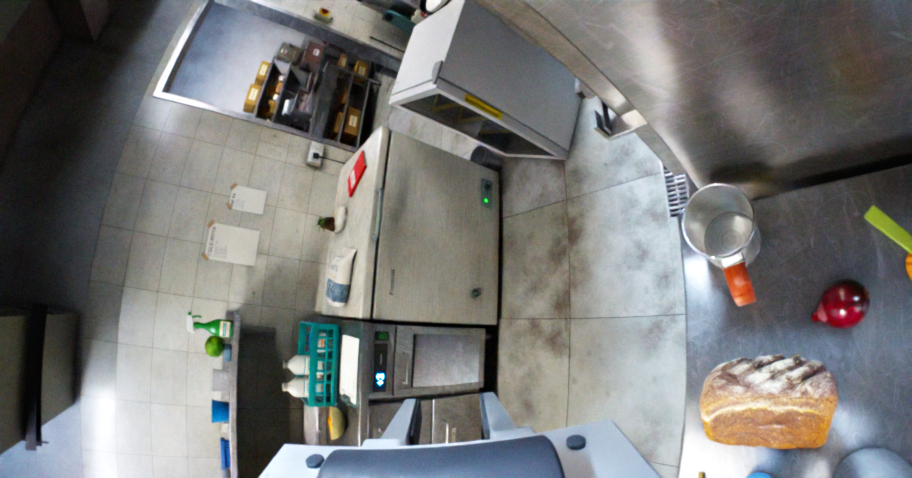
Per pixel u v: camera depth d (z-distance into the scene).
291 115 3.793
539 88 1.461
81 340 1.057
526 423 1.593
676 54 0.195
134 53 1.326
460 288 1.709
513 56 1.335
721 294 0.388
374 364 1.345
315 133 3.785
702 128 0.276
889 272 0.210
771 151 0.287
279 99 3.782
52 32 0.911
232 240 1.667
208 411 1.423
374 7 2.175
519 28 0.234
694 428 0.375
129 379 1.189
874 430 0.189
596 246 1.476
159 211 1.419
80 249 1.113
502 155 2.114
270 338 1.724
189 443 1.314
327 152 2.117
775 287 0.328
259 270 1.747
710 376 0.343
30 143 0.935
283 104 4.120
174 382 1.341
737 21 0.151
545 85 1.477
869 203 0.235
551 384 1.529
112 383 1.125
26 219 0.919
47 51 0.930
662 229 1.230
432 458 0.069
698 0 0.147
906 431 0.160
